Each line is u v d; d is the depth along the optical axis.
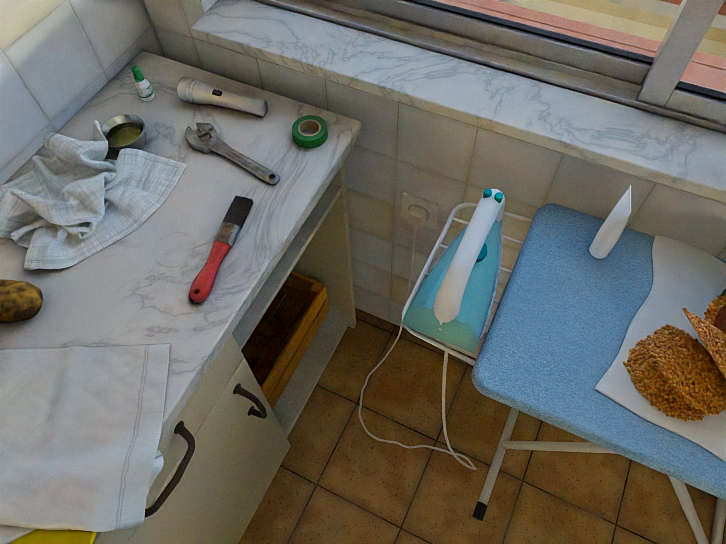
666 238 0.888
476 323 0.774
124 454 0.705
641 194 0.928
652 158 0.829
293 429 1.610
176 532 0.987
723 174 0.810
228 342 0.894
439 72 0.940
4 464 0.709
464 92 0.914
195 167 0.968
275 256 0.876
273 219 0.906
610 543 1.435
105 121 1.033
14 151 0.961
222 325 0.809
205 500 1.061
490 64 0.943
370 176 1.219
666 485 1.503
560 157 0.943
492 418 1.610
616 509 1.476
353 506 1.498
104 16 1.028
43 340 0.805
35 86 0.953
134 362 0.781
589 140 0.852
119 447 0.715
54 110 1.005
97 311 0.827
